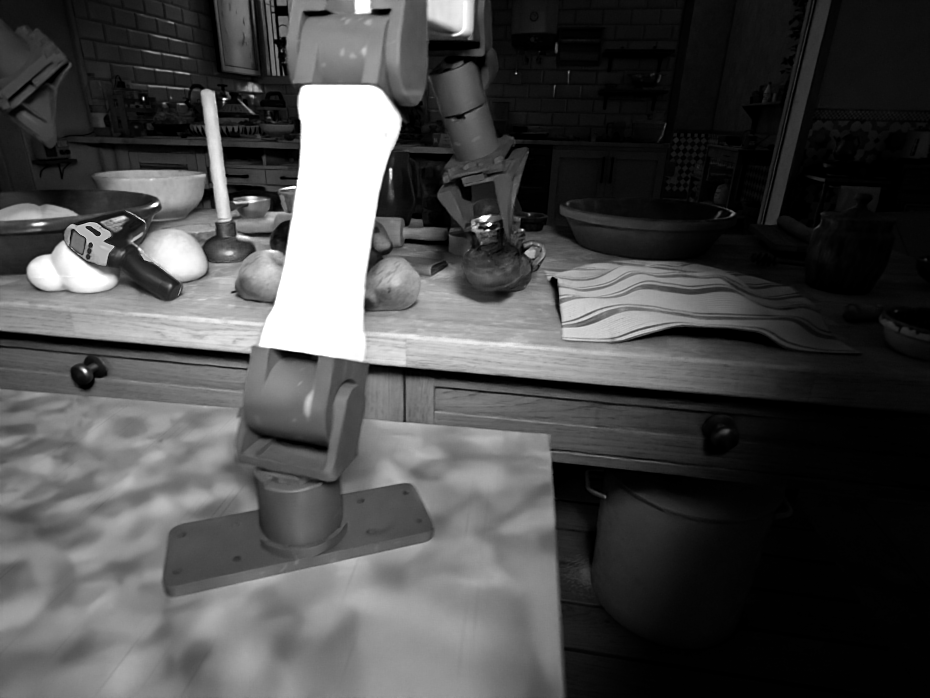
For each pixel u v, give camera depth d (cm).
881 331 73.7
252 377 40.7
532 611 39.3
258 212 142.5
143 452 56.6
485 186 251.2
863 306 75.8
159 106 342.0
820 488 72.3
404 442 59.4
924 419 66.7
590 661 101.2
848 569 151.7
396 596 40.3
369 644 36.6
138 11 352.1
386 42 39.8
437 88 65.9
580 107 444.8
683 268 85.3
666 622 101.9
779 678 98.9
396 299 73.9
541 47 419.0
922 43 393.7
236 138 303.9
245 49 458.6
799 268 105.3
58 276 79.8
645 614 103.4
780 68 605.9
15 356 87.1
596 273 87.7
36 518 47.2
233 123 323.3
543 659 35.9
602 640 105.4
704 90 833.1
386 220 112.1
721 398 69.9
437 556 44.1
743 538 93.6
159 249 84.7
